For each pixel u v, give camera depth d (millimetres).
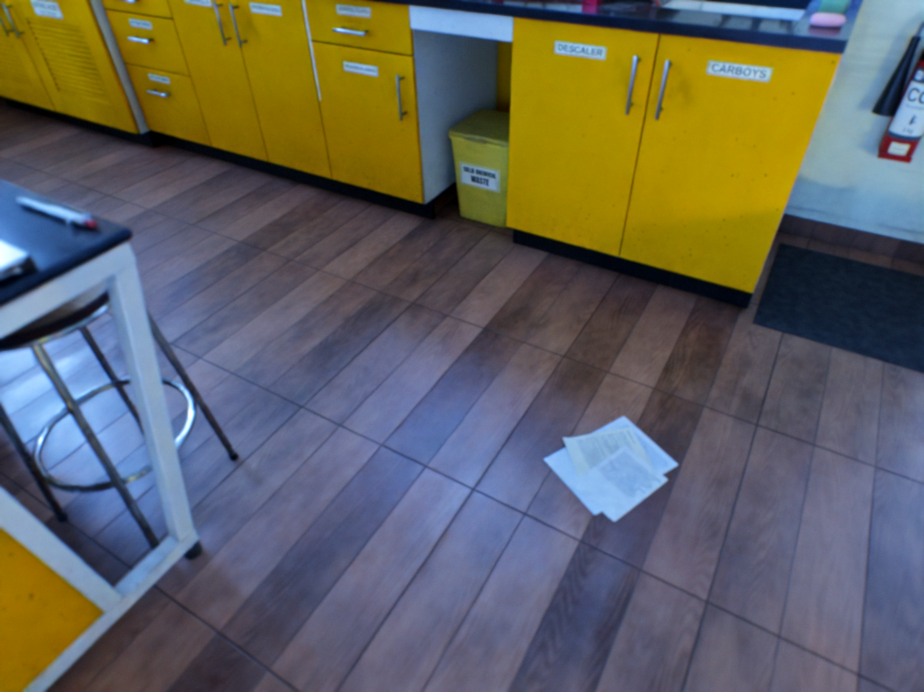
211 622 1301
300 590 1353
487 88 2681
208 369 1923
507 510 1502
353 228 2596
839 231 2382
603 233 2151
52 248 955
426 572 1380
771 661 1218
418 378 1873
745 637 1255
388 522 1482
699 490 1536
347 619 1301
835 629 1264
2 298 865
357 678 1209
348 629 1284
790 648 1237
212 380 1884
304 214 2700
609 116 1894
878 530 1439
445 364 1920
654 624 1280
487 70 2629
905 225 2253
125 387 1867
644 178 1953
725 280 2014
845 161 2233
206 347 2007
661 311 2108
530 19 1846
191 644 1266
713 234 1942
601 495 1528
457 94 2479
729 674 1201
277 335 2048
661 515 1483
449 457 1633
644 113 1833
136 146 3340
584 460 1612
